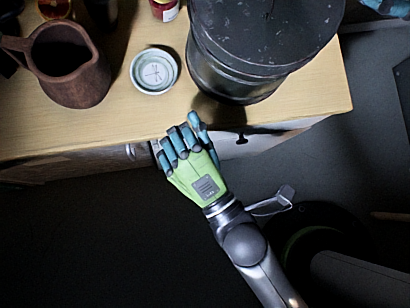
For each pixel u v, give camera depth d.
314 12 0.552
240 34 0.539
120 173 1.635
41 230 1.578
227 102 0.772
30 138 0.741
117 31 0.785
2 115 0.743
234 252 0.595
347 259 1.295
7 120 0.743
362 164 1.722
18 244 1.564
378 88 1.779
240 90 0.684
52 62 0.713
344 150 1.725
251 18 0.543
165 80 0.768
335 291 1.288
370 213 1.684
